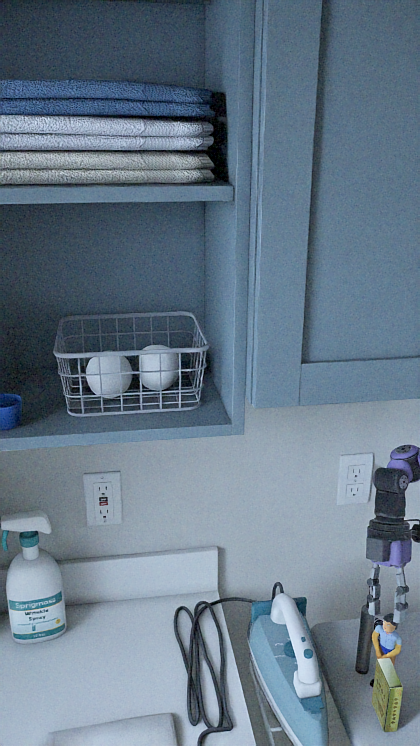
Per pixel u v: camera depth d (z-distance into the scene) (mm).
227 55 824
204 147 831
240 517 1326
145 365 998
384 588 1452
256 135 770
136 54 977
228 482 1292
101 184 829
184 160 829
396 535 1043
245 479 1296
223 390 987
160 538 1315
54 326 1106
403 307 859
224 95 857
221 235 934
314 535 1371
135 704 1099
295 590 1416
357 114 762
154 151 847
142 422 933
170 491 1279
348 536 1385
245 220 827
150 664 1179
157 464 1253
